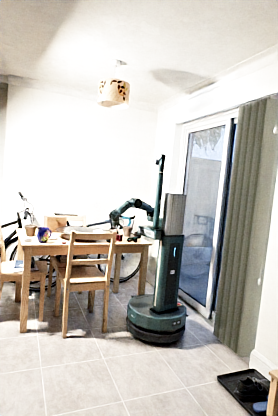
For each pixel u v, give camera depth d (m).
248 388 1.861
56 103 3.525
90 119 3.695
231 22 1.853
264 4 1.648
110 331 2.572
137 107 3.899
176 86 3.130
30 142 3.462
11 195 3.446
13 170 3.425
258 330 2.188
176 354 2.311
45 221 2.938
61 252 2.493
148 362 2.174
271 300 2.093
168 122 3.720
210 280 2.960
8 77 3.276
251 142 2.319
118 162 3.891
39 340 2.333
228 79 2.652
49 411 1.641
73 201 3.722
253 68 2.368
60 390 1.810
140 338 2.425
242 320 2.310
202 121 3.230
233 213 2.460
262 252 2.250
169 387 1.925
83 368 2.039
